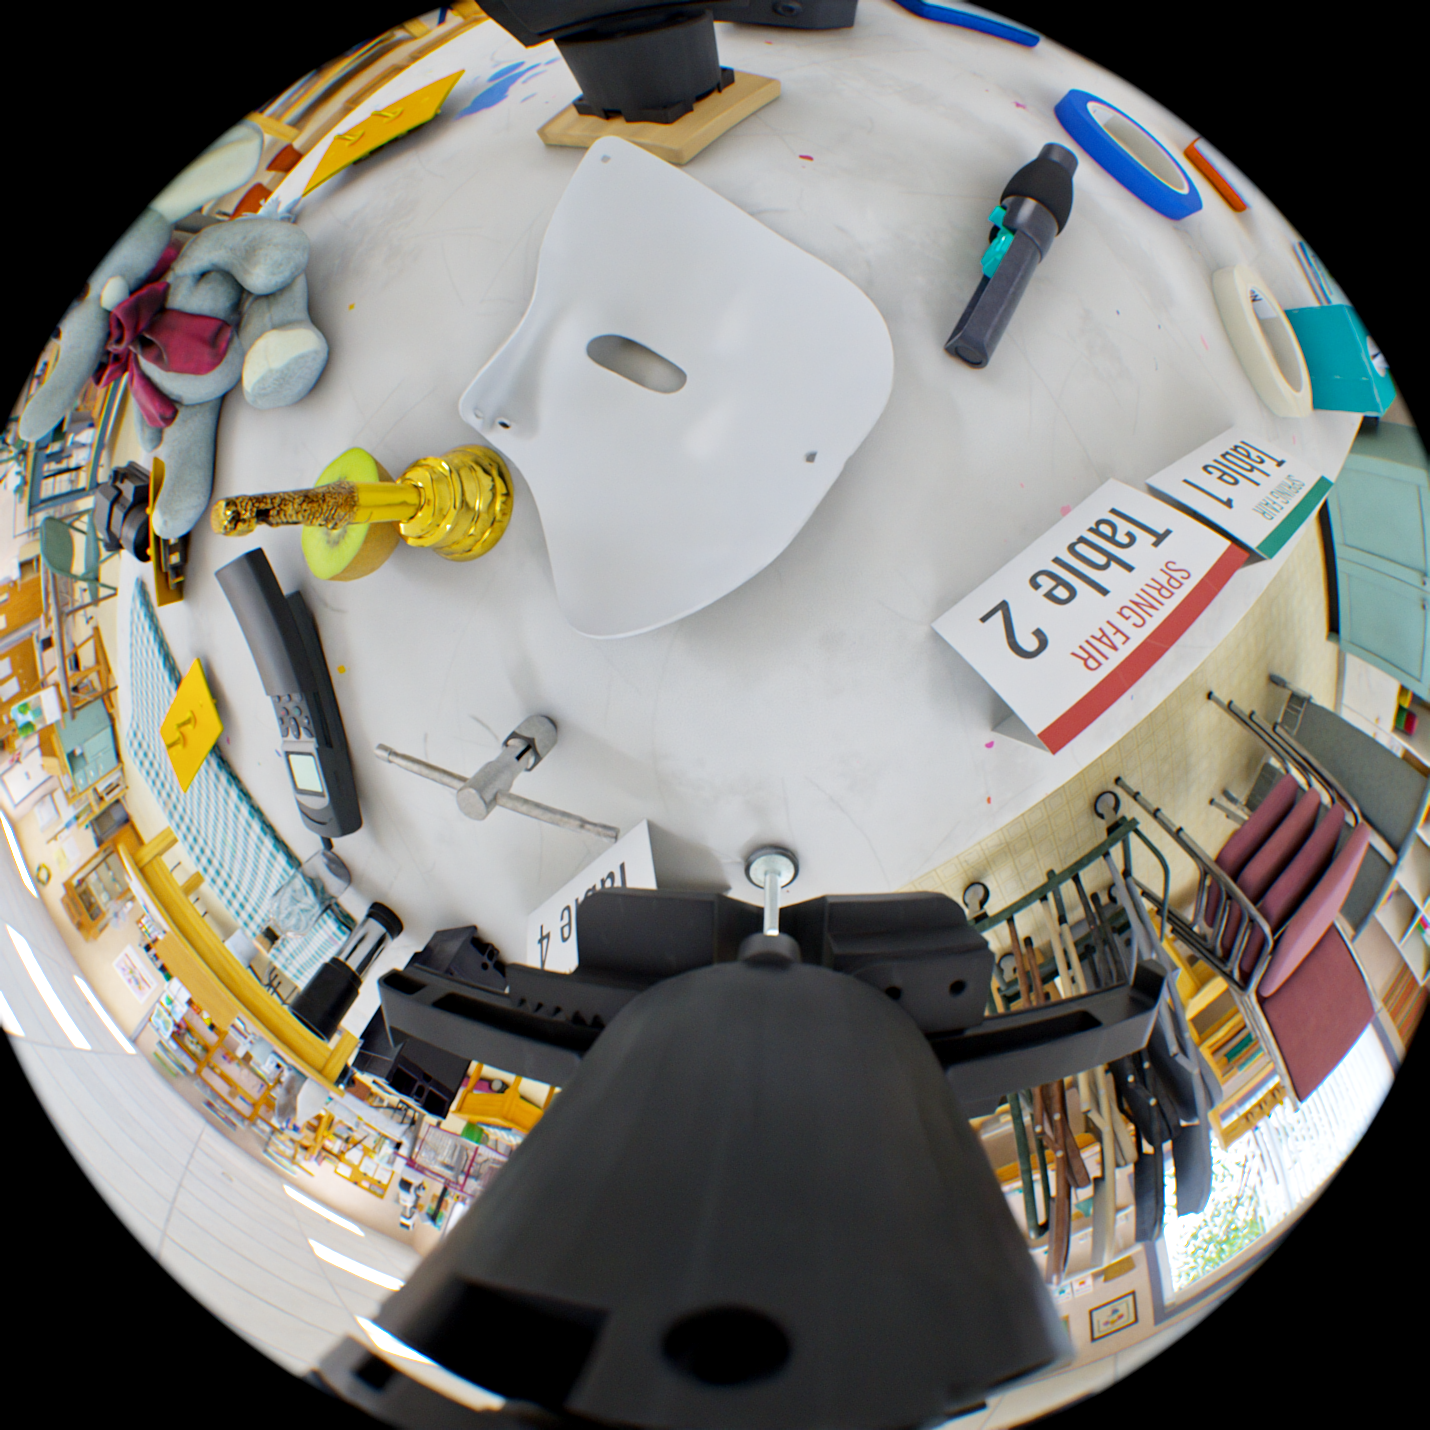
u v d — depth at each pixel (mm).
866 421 103
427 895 259
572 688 186
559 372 121
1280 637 647
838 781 193
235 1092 2055
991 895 1138
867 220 91
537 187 86
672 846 216
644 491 147
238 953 1841
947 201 77
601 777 203
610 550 148
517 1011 73
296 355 94
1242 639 702
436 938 264
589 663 181
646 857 195
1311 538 441
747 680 178
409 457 147
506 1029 73
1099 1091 452
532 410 134
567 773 204
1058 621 122
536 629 177
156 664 201
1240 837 513
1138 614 100
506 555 165
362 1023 433
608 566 148
